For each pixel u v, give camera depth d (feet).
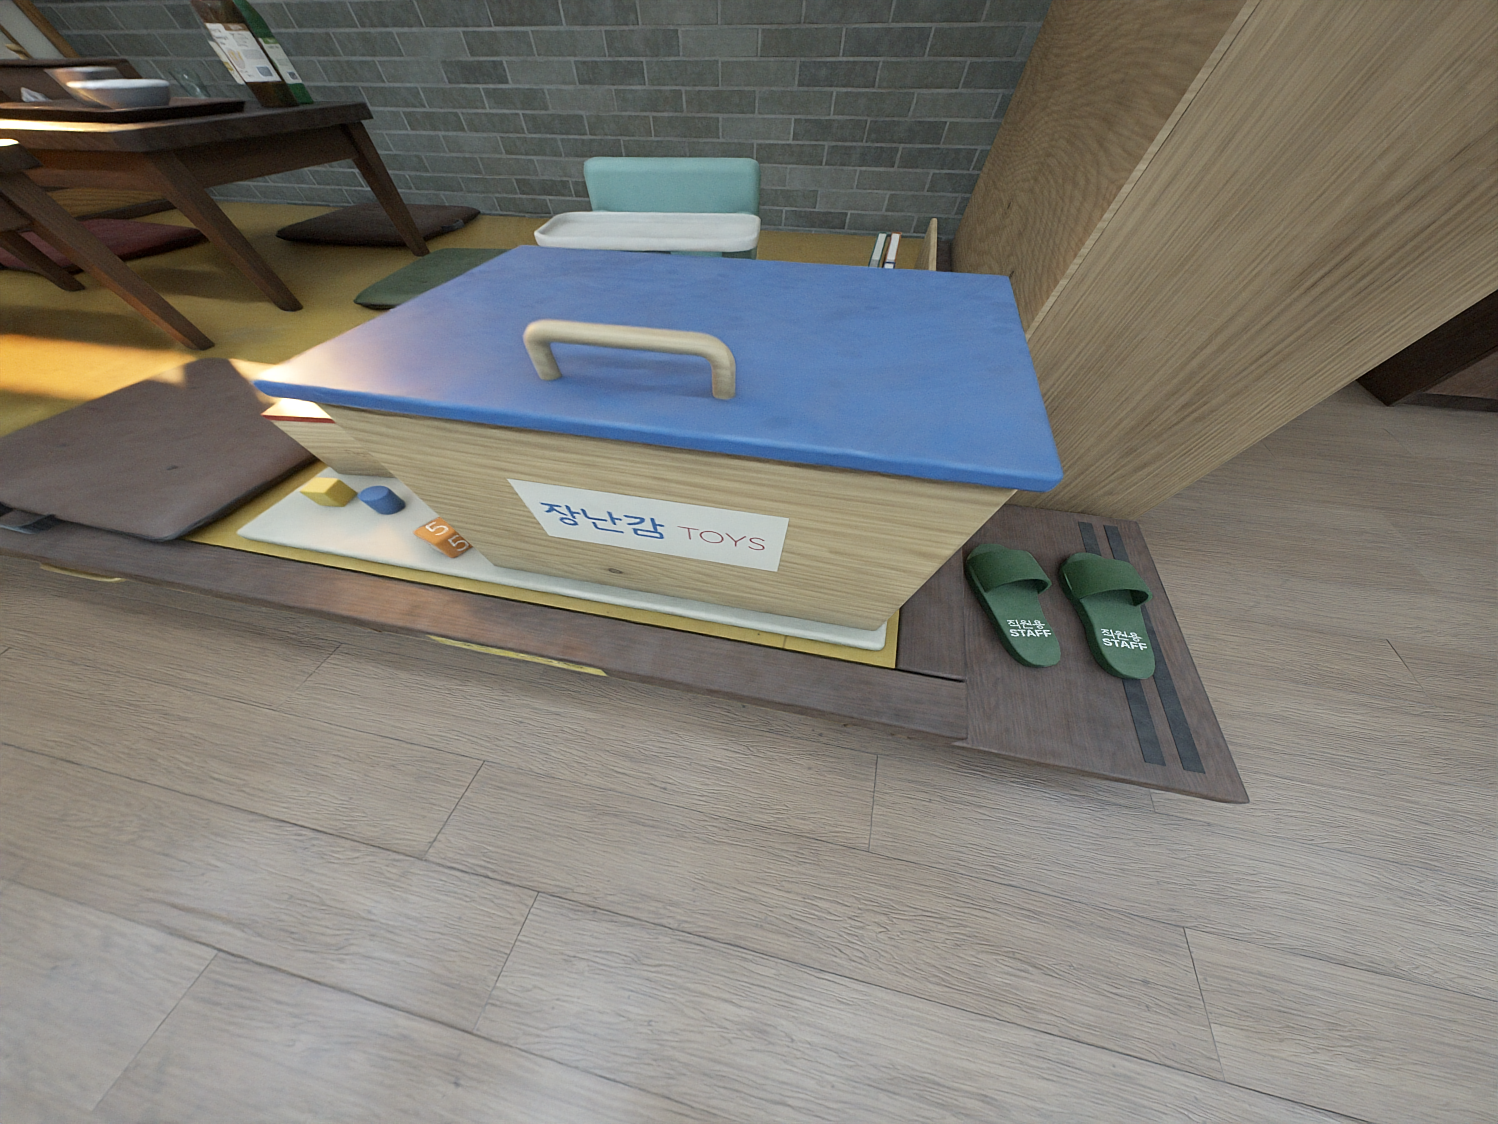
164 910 1.728
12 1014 1.545
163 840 1.879
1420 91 1.068
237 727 2.188
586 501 1.026
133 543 1.755
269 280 3.043
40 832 1.900
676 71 3.712
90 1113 1.403
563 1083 1.439
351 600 1.573
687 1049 1.486
